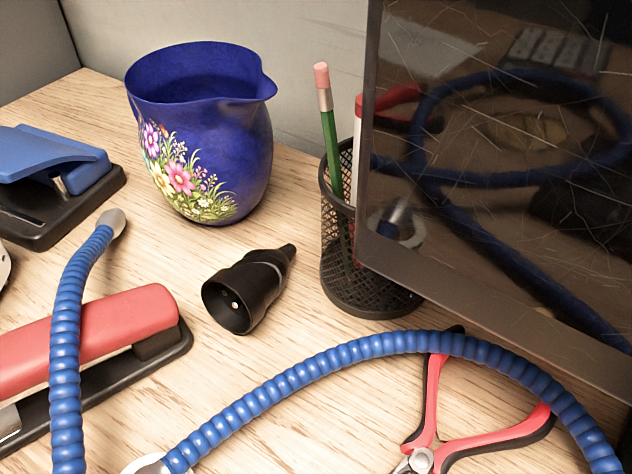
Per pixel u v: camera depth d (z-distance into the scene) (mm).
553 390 269
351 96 435
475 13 138
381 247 223
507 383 309
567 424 264
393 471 266
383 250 224
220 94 411
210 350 329
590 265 162
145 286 313
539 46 133
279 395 288
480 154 163
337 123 463
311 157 475
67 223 403
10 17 550
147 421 296
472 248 189
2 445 279
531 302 187
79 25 602
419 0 145
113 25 564
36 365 261
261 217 418
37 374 261
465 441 271
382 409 299
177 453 257
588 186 147
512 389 306
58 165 410
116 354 301
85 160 405
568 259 166
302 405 301
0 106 578
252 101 308
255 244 396
